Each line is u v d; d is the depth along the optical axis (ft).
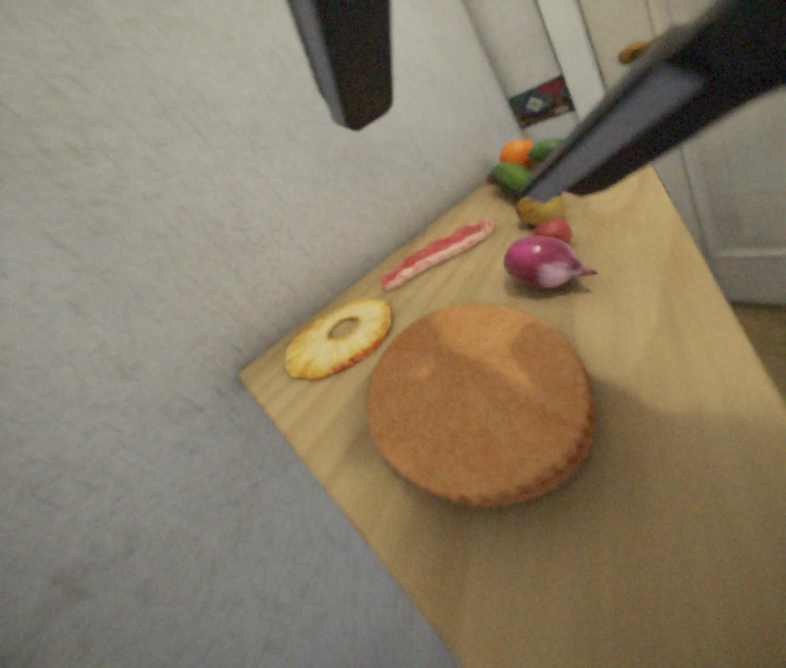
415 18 1.545
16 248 0.415
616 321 0.345
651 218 0.556
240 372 0.569
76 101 0.496
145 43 0.592
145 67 0.582
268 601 0.534
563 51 2.063
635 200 0.664
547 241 0.431
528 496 0.207
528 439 0.224
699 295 0.337
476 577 0.186
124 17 0.575
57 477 0.396
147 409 0.475
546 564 0.181
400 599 0.727
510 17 2.142
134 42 0.578
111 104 0.529
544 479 0.201
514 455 0.216
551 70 2.204
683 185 2.195
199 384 0.531
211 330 0.564
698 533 0.170
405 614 0.728
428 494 0.242
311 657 0.563
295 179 0.779
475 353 0.338
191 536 0.479
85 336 0.444
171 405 0.497
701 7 1.636
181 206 0.573
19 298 0.407
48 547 0.379
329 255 0.804
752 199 2.029
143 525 0.443
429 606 0.182
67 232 0.454
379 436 0.275
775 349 2.051
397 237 1.033
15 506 0.368
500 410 0.256
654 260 0.430
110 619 0.402
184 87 0.627
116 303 0.476
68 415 0.415
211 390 0.542
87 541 0.403
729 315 0.300
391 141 1.137
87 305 0.452
